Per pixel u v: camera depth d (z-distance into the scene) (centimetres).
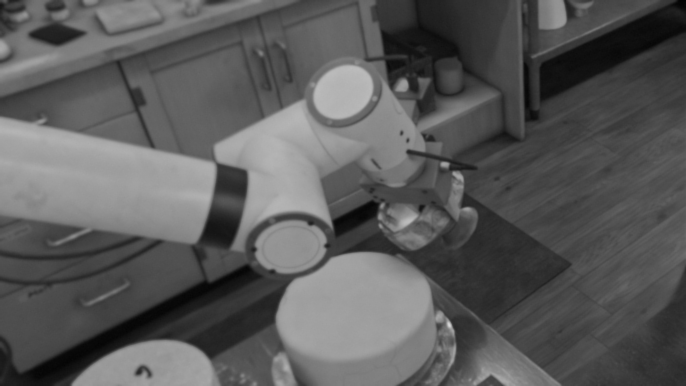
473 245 264.4
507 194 286.5
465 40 305.8
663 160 306.5
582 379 224.5
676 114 331.6
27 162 60.4
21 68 171.1
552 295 249.4
